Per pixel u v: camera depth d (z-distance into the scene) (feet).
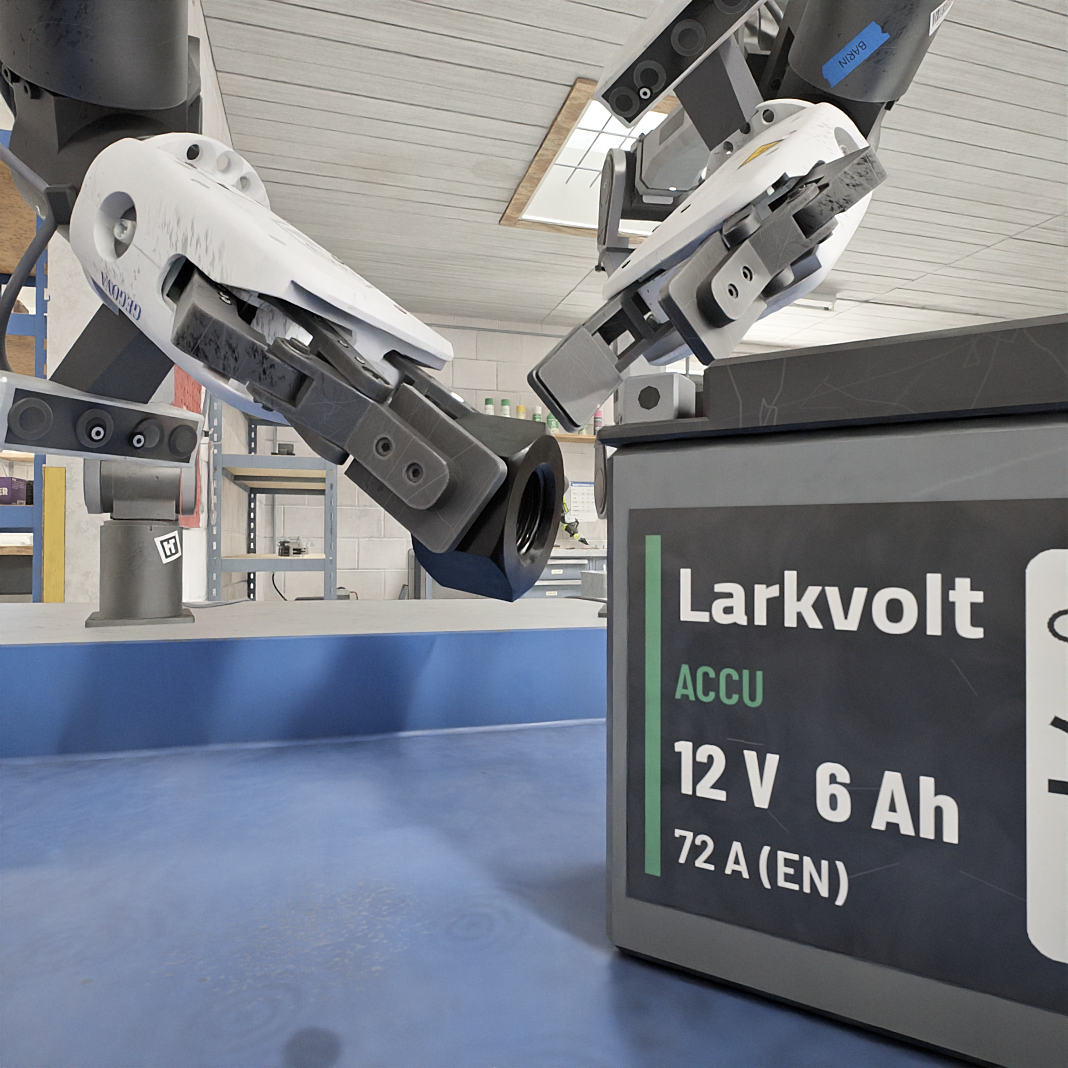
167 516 2.029
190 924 0.576
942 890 0.417
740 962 0.477
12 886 0.639
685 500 0.499
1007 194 10.720
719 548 0.486
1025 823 0.397
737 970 0.478
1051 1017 0.391
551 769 0.978
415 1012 0.468
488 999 0.482
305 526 15.572
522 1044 0.438
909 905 0.426
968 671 0.412
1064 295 14.996
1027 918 0.396
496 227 11.878
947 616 0.417
